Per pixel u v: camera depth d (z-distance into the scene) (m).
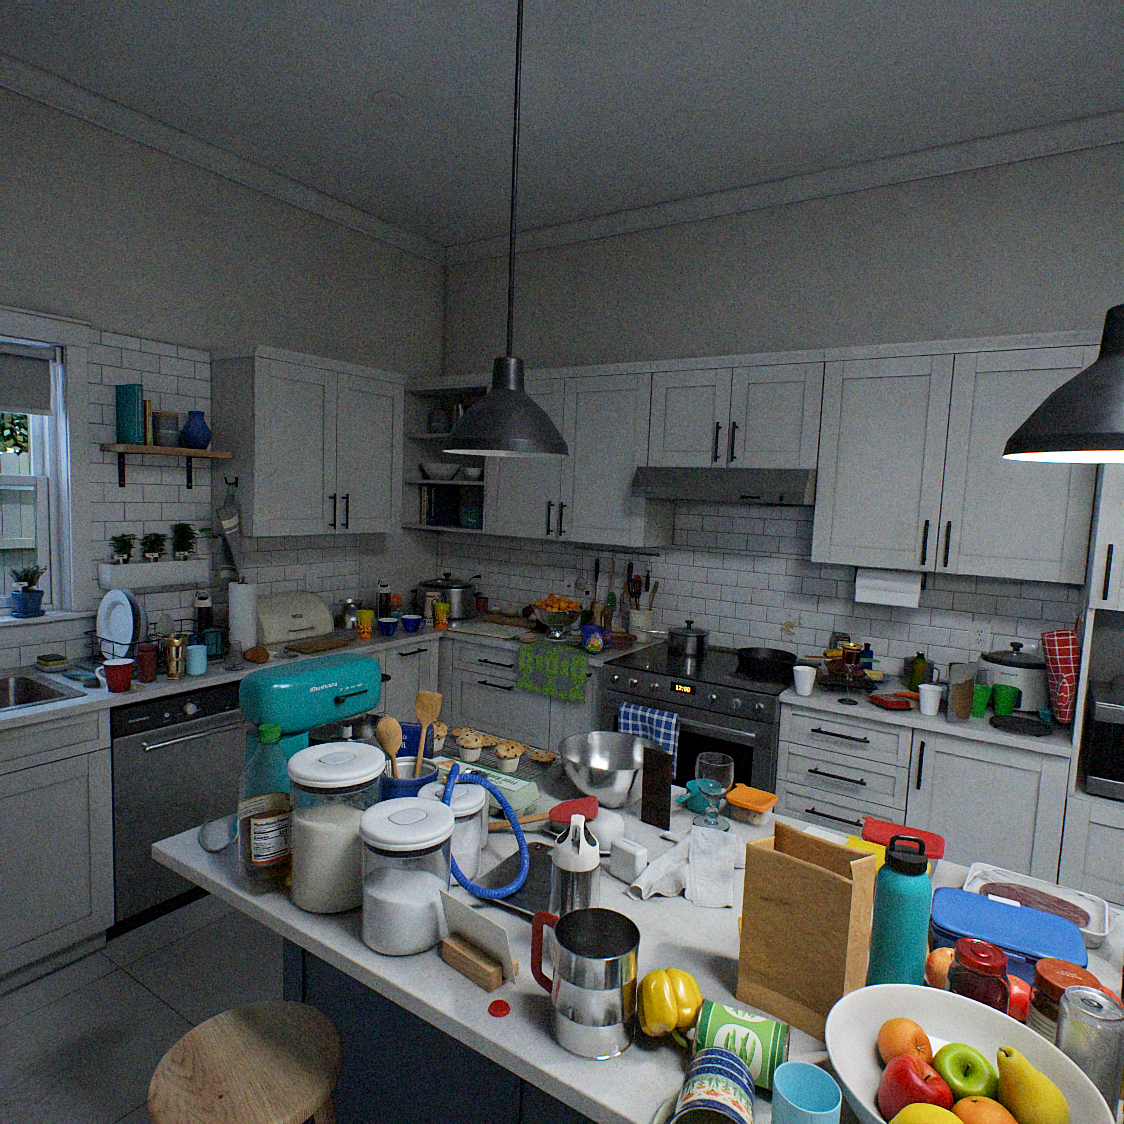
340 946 1.159
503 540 4.257
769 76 2.431
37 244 2.654
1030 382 2.527
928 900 1.049
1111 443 0.844
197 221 3.130
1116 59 2.266
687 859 1.473
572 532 3.604
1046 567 2.526
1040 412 0.944
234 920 2.729
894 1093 0.836
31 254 2.641
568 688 3.278
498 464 3.845
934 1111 0.783
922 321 2.989
